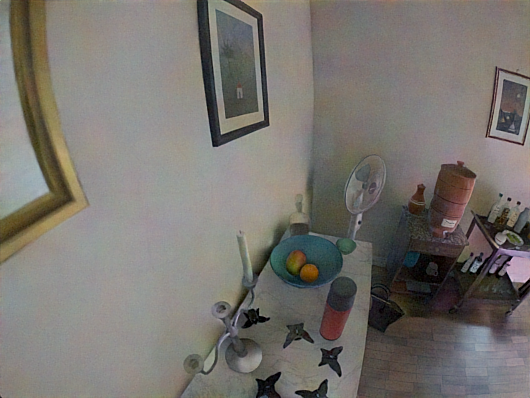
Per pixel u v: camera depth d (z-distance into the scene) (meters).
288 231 1.100
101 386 0.213
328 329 0.521
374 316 1.264
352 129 1.416
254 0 0.512
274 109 0.801
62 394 0.141
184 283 0.447
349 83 1.269
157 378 0.349
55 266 0.182
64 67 0.157
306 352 0.527
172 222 0.400
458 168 0.906
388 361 1.027
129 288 0.304
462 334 1.015
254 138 0.684
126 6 0.200
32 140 0.135
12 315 0.112
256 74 0.607
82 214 0.223
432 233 1.114
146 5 0.229
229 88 0.496
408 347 1.078
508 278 1.091
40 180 0.155
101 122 0.231
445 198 0.966
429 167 1.284
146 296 0.341
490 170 1.054
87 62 0.184
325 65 1.271
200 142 0.447
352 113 1.362
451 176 0.910
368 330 1.276
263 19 0.590
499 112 0.857
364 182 1.240
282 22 0.736
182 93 0.368
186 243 0.446
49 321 0.160
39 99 0.129
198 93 0.409
